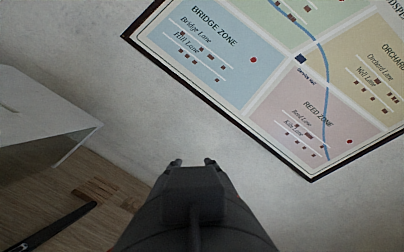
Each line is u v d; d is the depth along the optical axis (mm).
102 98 518
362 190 600
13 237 268
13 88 279
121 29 454
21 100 267
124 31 441
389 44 440
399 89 476
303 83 478
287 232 677
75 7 440
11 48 478
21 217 295
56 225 286
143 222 67
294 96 491
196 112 524
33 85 325
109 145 571
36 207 322
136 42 456
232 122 515
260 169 584
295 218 652
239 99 498
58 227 286
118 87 505
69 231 324
